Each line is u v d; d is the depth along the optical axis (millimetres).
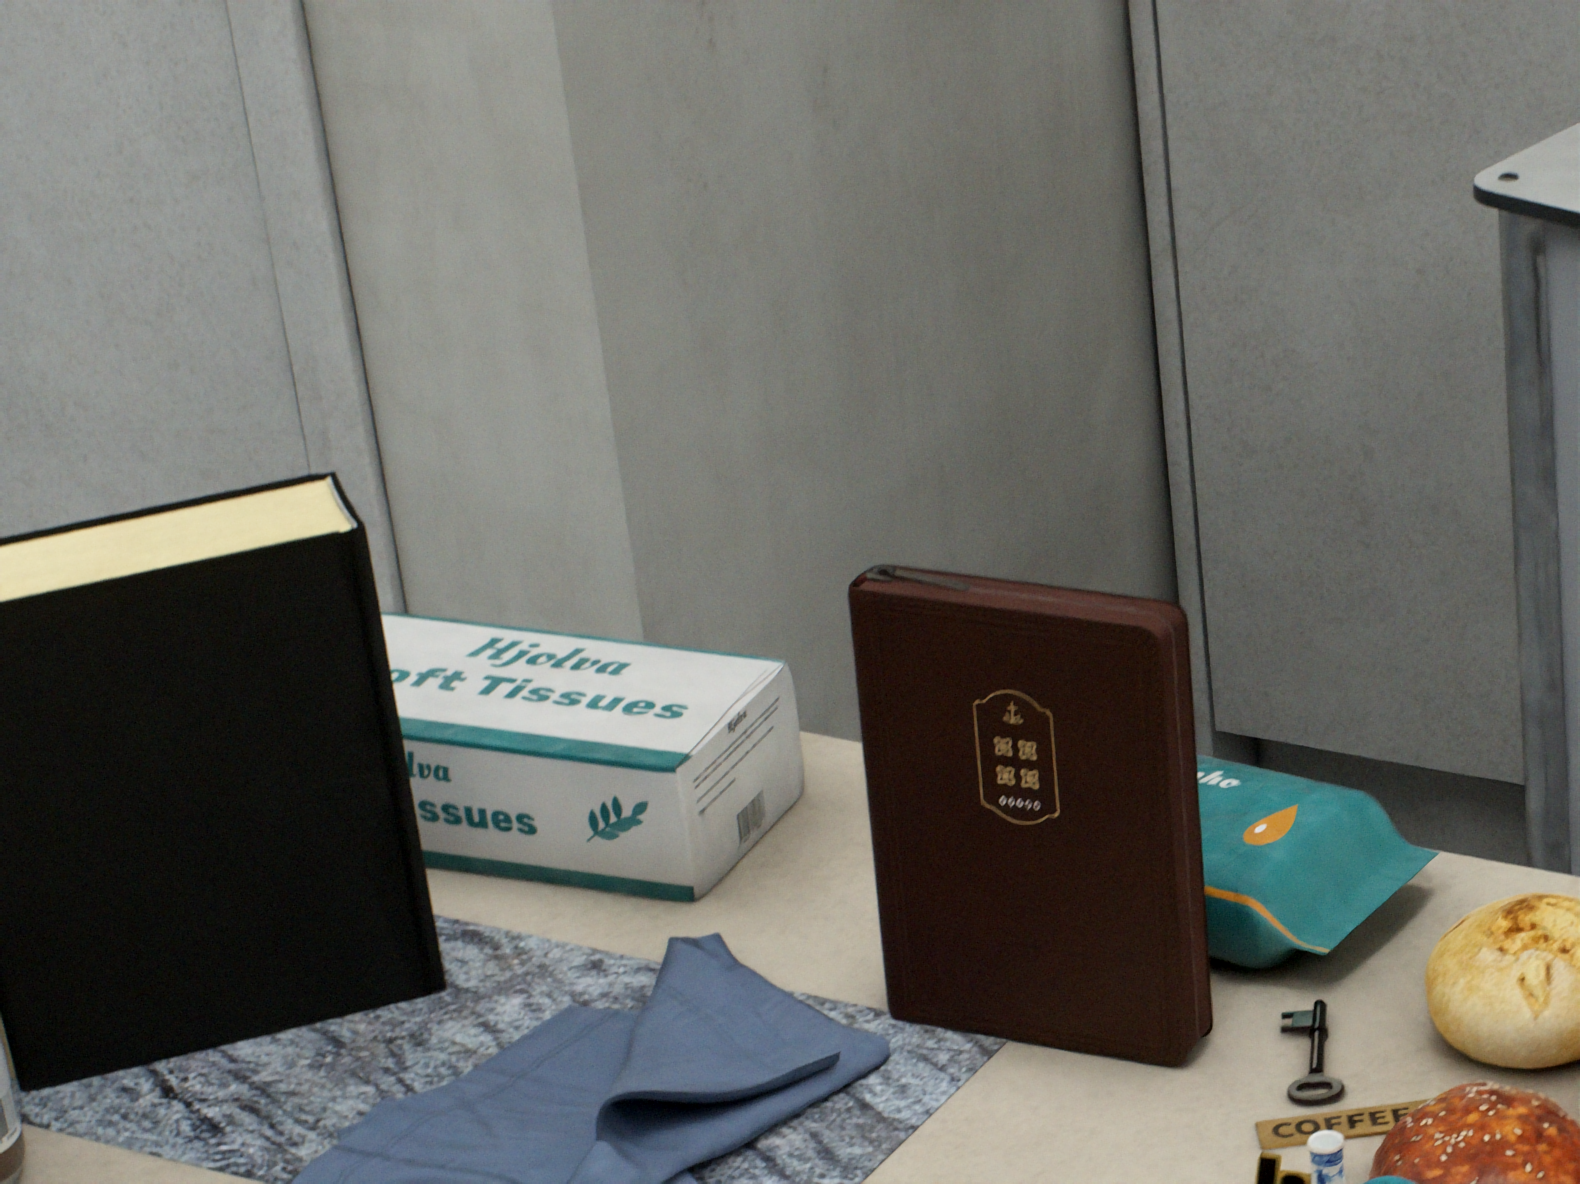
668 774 2143
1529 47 3160
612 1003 2096
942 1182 1954
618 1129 1964
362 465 2903
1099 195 3304
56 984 2034
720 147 2868
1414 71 3208
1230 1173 1949
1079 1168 1958
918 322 3112
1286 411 3384
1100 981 2016
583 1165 1897
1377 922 2128
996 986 2039
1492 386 3297
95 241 2938
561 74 2709
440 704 2209
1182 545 3480
